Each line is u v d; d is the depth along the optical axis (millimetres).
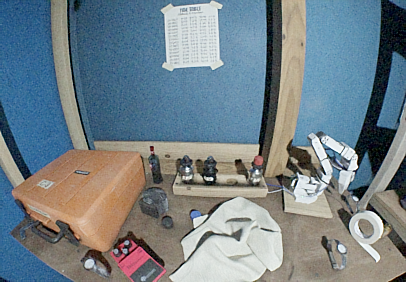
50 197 257
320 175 378
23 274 262
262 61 498
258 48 476
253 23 430
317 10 347
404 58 302
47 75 446
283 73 393
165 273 252
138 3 415
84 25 453
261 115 602
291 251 276
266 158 560
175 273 248
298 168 616
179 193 491
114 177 356
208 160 462
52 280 384
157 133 691
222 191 468
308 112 563
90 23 451
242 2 392
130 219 388
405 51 283
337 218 331
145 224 377
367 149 587
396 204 276
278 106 445
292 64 374
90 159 442
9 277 203
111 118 677
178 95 601
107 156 463
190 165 470
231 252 282
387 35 289
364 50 368
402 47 281
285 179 530
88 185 317
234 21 436
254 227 324
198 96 596
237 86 560
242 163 679
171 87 588
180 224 383
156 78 574
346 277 174
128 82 588
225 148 668
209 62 525
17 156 350
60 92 535
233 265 247
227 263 251
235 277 239
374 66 385
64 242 272
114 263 256
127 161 433
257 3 385
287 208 396
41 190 273
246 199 467
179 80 571
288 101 432
